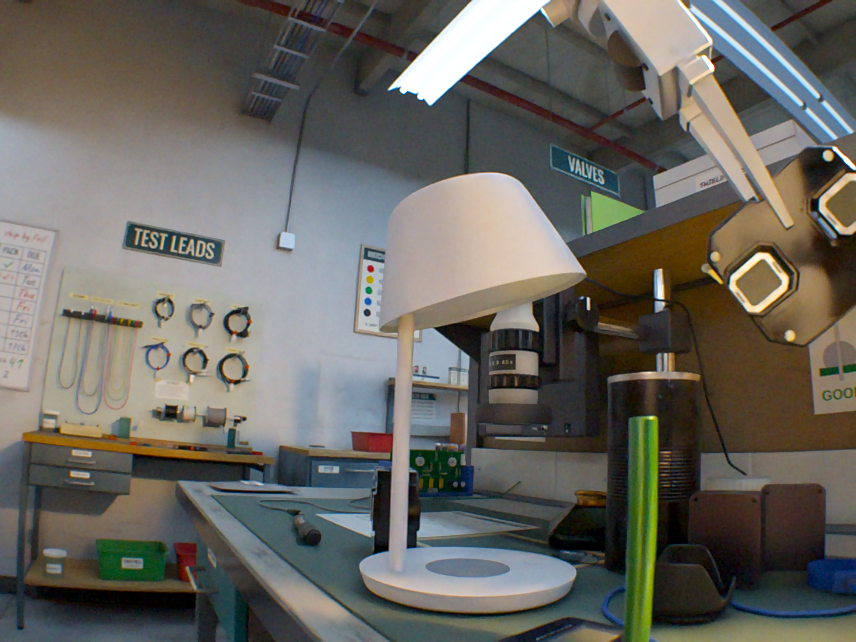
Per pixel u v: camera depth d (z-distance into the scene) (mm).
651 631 324
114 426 2684
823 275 287
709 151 371
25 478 2013
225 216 3249
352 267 3647
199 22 3343
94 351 2696
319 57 3796
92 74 2915
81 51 2890
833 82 3660
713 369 944
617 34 344
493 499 1236
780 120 4293
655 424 214
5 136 2592
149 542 2533
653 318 804
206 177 3222
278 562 505
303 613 358
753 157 299
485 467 1426
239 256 3256
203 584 918
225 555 569
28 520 2358
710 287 977
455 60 2767
